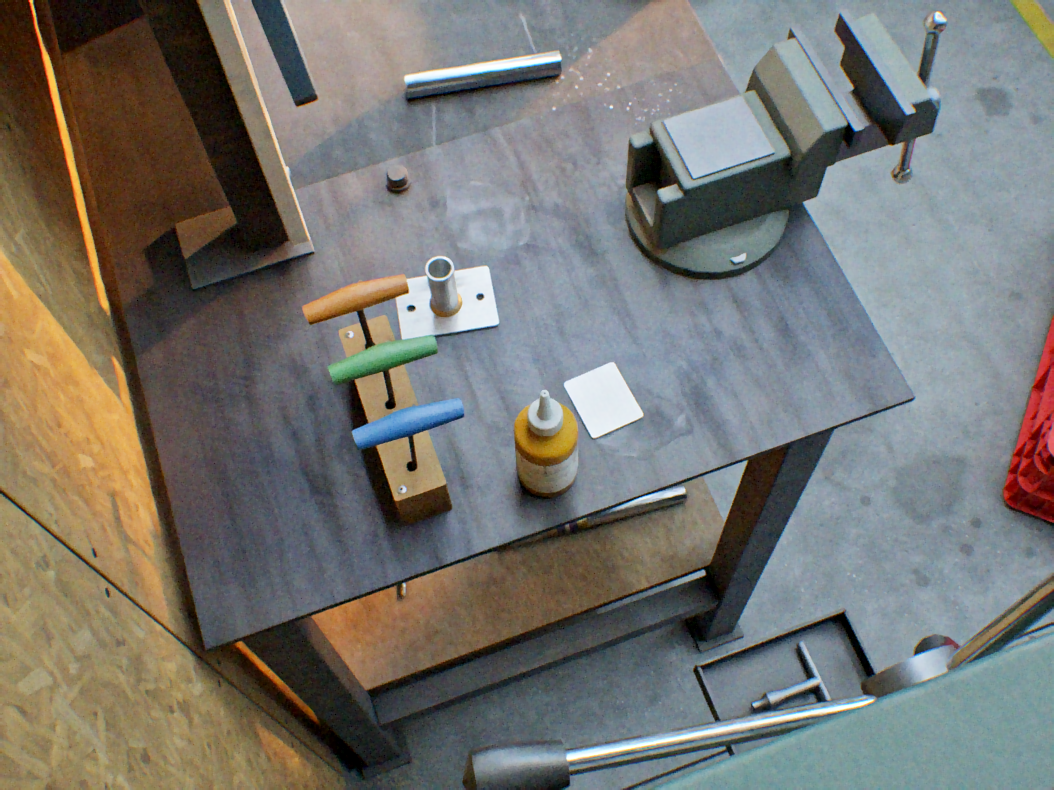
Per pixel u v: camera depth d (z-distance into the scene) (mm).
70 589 706
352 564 986
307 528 1001
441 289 1045
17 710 563
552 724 1779
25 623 612
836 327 1070
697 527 1651
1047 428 1764
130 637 801
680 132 1032
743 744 834
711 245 1084
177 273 1121
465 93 1207
